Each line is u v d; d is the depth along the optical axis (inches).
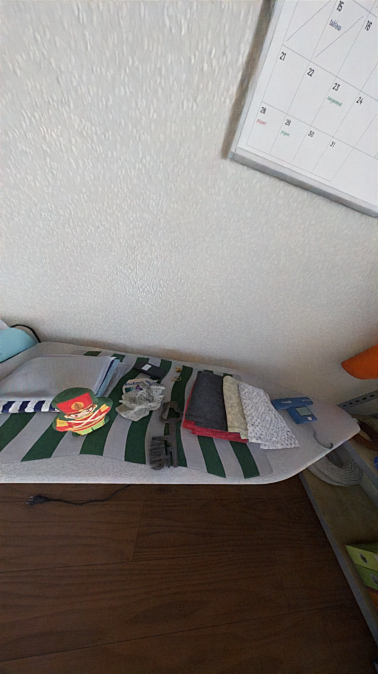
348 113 7.59
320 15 6.01
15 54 6.81
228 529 27.58
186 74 7.13
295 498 33.92
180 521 27.02
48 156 8.93
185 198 10.22
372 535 29.15
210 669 17.85
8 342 14.19
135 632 18.57
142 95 7.52
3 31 6.47
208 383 15.84
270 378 27.51
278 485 35.26
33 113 7.90
